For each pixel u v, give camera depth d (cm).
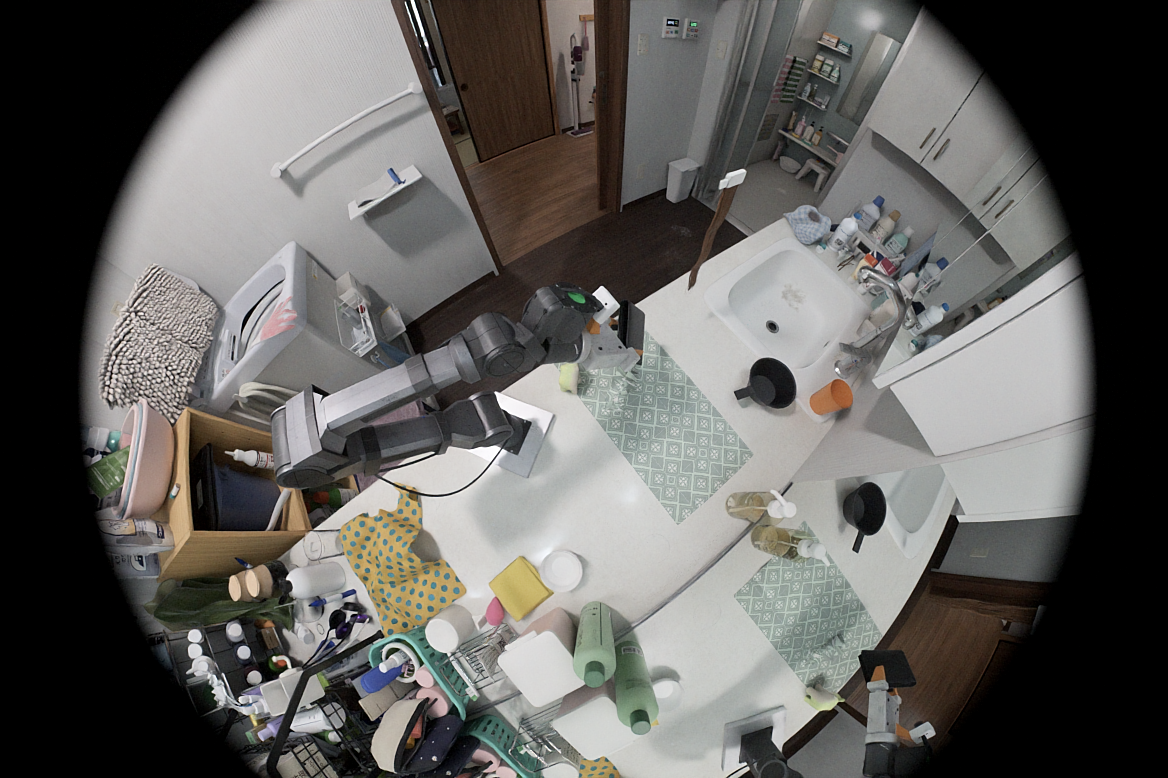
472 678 40.6
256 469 61.1
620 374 62.8
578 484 55.3
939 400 18.8
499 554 50.6
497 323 29.3
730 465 54.9
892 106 49.6
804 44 107.7
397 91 62.4
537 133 241.7
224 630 27.3
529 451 56.3
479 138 213.5
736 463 55.0
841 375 59.5
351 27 34.0
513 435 51.9
